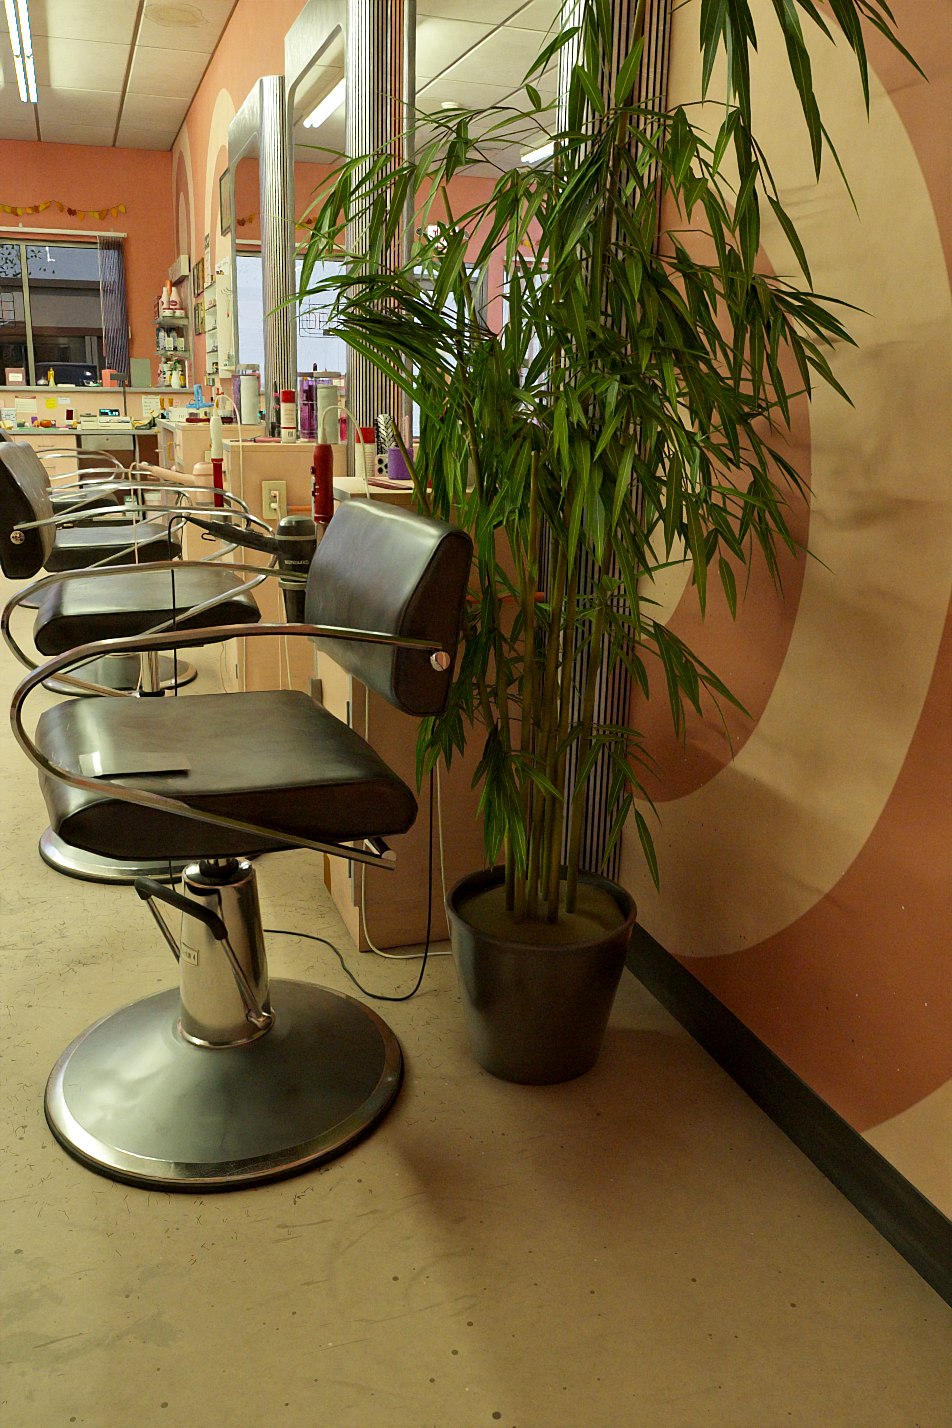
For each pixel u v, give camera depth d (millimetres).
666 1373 1290
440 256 1844
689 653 1548
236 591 2406
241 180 5301
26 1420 1207
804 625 1607
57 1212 1520
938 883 1384
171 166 9761
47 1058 1869
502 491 1540
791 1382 1280
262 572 1901
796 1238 1505
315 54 3623
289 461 3533
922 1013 1427
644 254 1271
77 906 2415
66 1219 1508
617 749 1685
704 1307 1387
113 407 8498
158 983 2114
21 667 4404
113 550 3909
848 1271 1448
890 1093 1498
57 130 8921
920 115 1311
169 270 9783
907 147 1336
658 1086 1835
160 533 4045
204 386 8487
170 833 1427
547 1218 1534
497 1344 1326
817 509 1558
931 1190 1432
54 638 2351
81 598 2486
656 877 1635
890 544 1422
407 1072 1858
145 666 2655
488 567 1612
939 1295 1409
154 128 8811
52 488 3761
